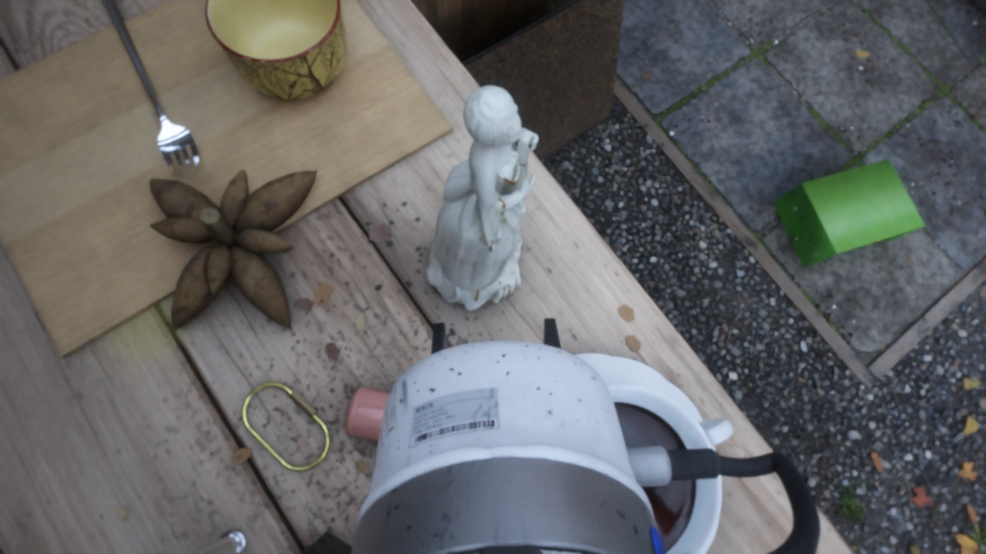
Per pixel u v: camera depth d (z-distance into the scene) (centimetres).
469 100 18.8
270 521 32.1
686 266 132.1
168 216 34.2
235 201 33.5
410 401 15.6
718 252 133.6
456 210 25.8
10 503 31.2
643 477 15.2
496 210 23.5
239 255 33.2
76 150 37.0
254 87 37.0
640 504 12.3
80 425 32.7
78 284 34.5
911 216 126.9
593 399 15.6
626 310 37.5
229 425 34.4
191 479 32.4
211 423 33.3
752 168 140.7
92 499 31.6
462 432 13.8
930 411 127.0
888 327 131.5
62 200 35.9
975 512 120.5
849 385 127.5
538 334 36.6
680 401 34.3
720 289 131.4
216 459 32.8
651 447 15.7
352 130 39.1
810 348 129.0
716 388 36.5
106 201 36.2
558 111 126.2
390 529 11.2
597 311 37.3
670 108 143.4
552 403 14.7
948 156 146.9
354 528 32.4
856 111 148.5
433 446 13.7
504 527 10.3
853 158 144.4
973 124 150.8
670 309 128.9
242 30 38.2
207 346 34.6
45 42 39.6
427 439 14.0
